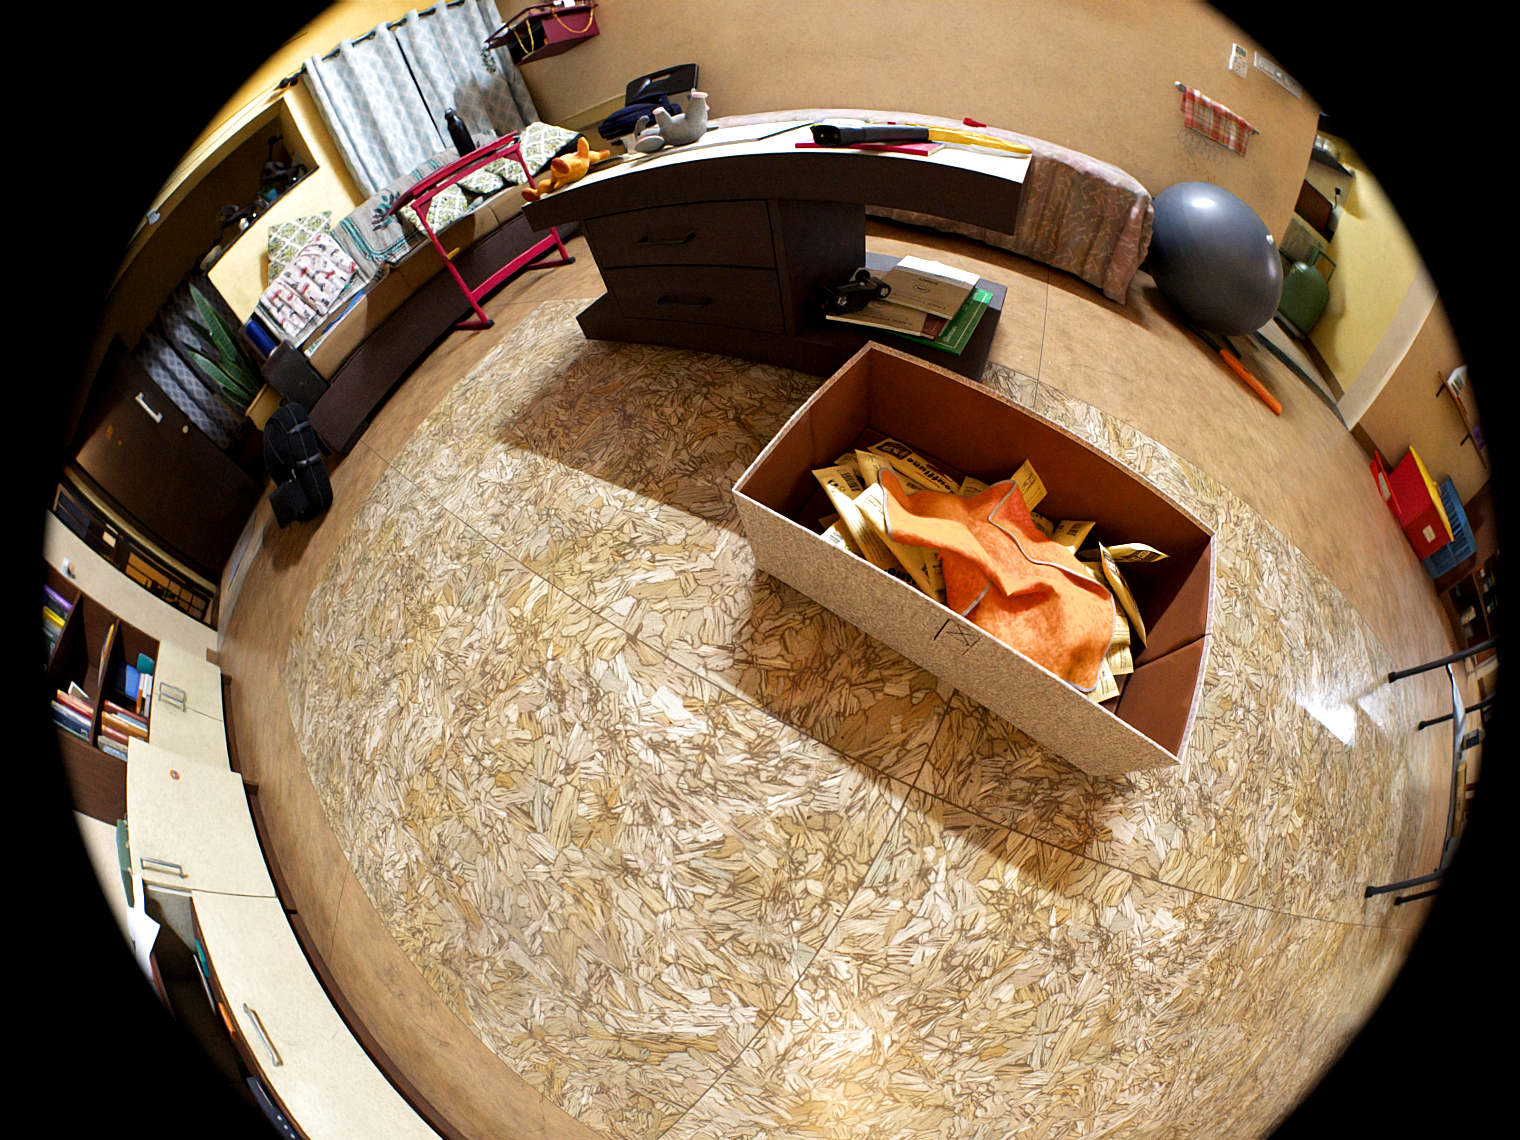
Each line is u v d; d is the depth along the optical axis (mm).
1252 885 250
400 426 1012
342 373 882
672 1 508
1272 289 363
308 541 906
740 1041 334
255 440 1529
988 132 597
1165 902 305
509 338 1072
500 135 1049
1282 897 203
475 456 818
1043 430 442
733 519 629
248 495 1284
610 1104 277
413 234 1023
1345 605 348
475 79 664
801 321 641
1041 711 376
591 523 668
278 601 830
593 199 494
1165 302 832
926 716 481
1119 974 278
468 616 634
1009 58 472
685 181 428
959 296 623
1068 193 618
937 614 367
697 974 382
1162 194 501
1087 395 658
